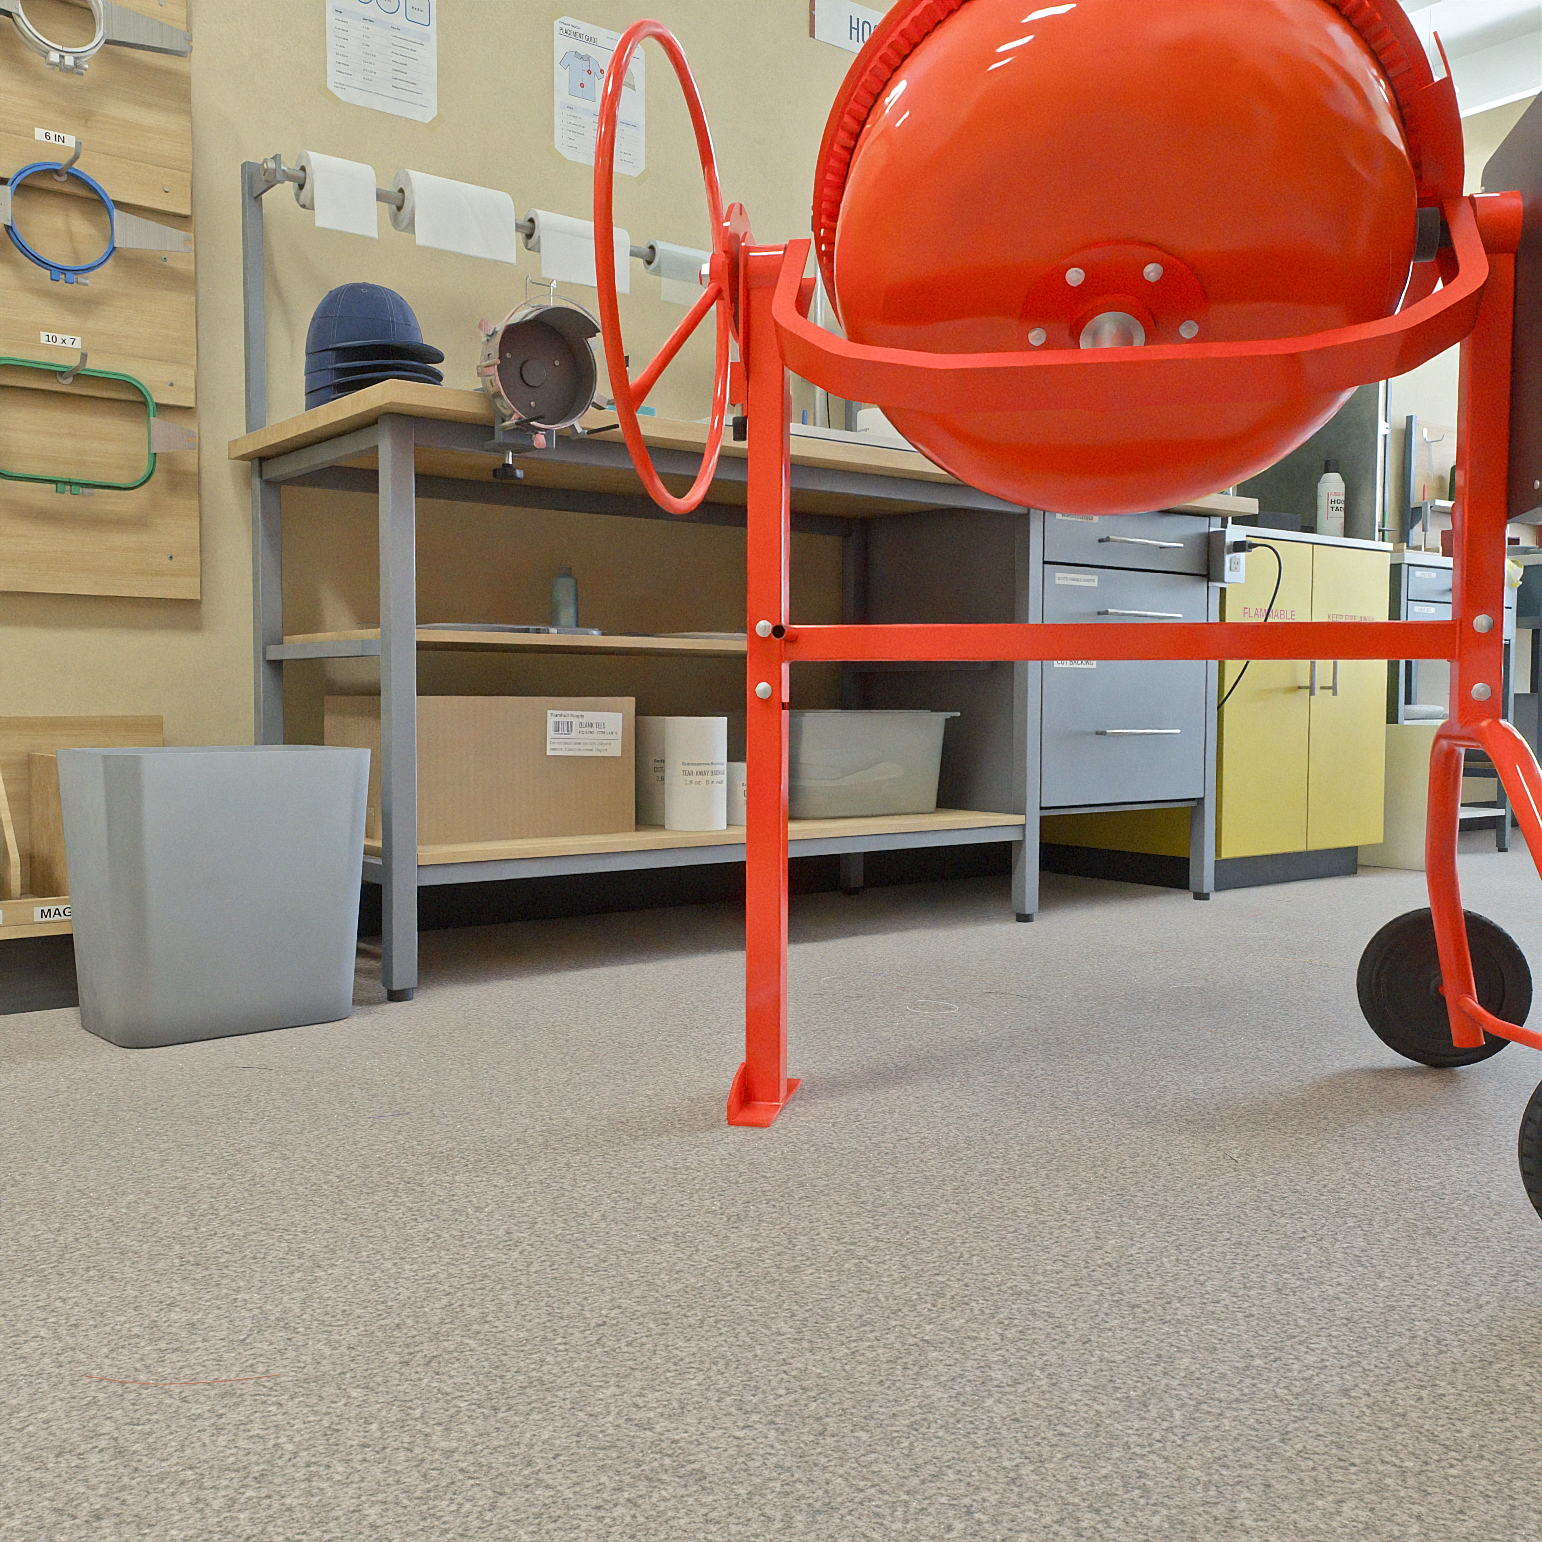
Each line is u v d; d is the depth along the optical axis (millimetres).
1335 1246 1276
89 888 2013
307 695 2810
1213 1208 1367
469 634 2456
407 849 2270
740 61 3354
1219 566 3401
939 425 1620
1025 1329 1103
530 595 3084
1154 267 1438
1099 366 1426
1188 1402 992
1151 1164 1495
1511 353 1504
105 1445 933
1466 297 1411
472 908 3025
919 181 1441
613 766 2639
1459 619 1522
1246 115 1347
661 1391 1002
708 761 2687
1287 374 1405
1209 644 1573
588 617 3168
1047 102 1366
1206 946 2820
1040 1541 829
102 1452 925
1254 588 3605
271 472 2623
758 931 1681
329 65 2796
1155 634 1584
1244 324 1481
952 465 1672
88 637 2578
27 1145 1551
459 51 2950
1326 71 1354
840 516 3464
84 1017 2074
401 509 2245
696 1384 1012
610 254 1451
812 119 3482
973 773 3263
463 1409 977
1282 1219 1341
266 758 2032
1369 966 1902
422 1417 966
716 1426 955
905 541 3414
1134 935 2947
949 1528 840
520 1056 1930
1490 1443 944
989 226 1445
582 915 3182
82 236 2519
